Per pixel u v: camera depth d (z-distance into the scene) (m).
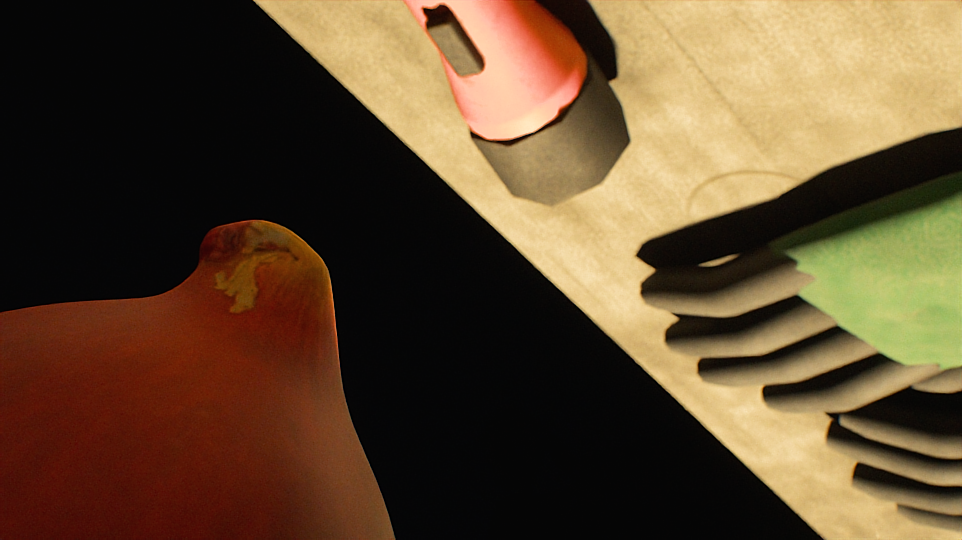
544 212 0.635
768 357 0.650
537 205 0.632
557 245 0.653
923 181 0.565
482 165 0.618
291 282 0.150
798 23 0.512
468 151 0.612
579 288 0.677
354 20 0.561
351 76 0.589
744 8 0.512
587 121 0.524
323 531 0.131
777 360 0.646
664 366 0.716
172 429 0.127
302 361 0.146
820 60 0.524
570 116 0.518
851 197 0.582
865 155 0.560
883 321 0.596
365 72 0.585
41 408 0.125
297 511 0.130
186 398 0.131
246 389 0.137
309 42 0.578
